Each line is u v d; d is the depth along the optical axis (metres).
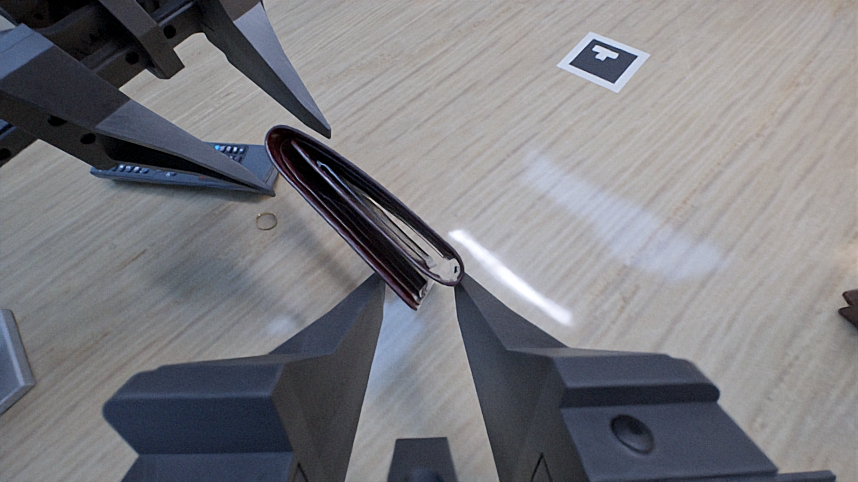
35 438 0.218
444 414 0.198
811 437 0.173
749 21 0.311
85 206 0.305
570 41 0.326
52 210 0.307
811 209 0.226
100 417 0.220
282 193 0.284
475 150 0.281
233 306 0.244
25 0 0.094
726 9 0.322
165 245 0.275
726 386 0.188
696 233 0.228
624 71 0.300
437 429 0.195
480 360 0.093
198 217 0.283
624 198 0.246
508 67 0.319
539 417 0.057
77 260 0.279
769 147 0.251
